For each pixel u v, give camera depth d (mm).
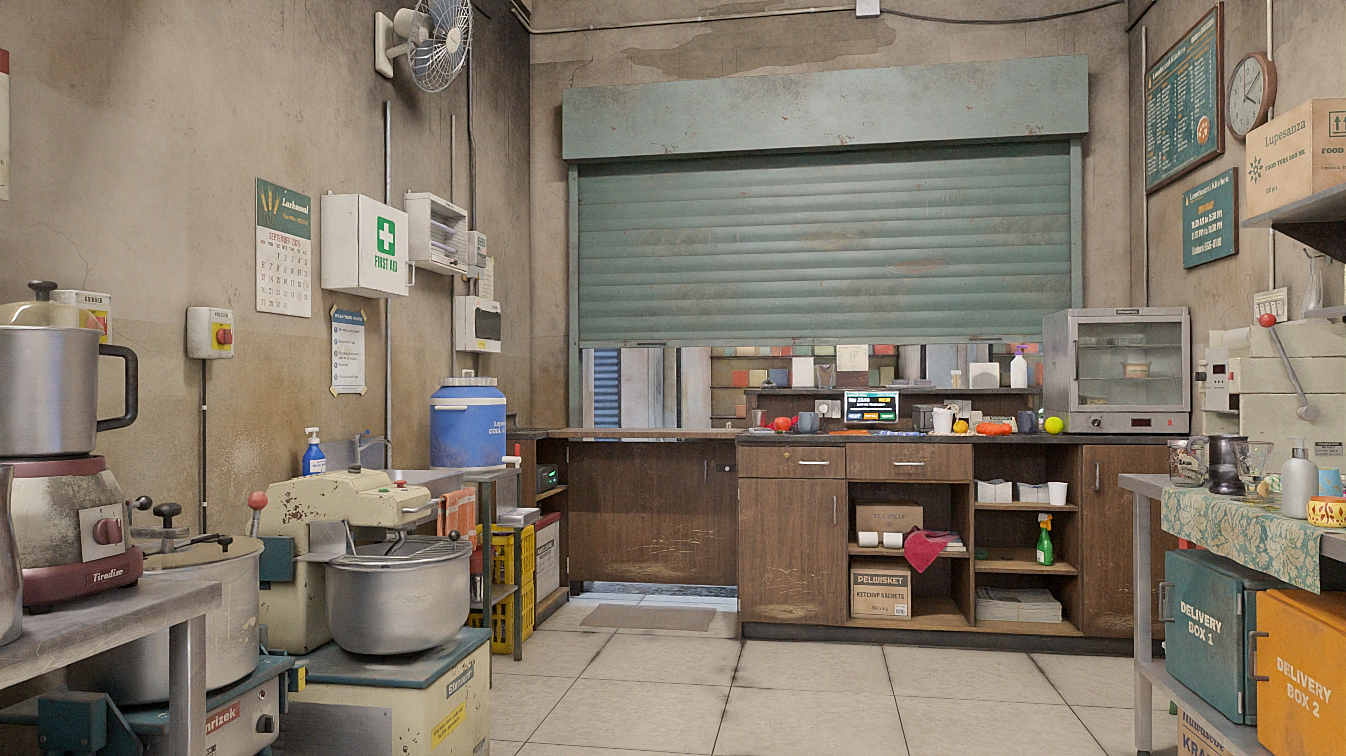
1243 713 2061
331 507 2144
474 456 3237
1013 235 4241
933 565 4141
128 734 1439
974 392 3986
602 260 4589
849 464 3680
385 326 3128
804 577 3711
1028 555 3882
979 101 4140
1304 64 2694
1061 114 4076
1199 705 2196
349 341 2878
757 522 3747
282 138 2529
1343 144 2211
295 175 2591
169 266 2084
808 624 3727
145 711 1498
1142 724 2544
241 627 1618
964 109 4152
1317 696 1701
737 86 4341
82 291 1766
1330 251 2452
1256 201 2481
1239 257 3114
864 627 3725
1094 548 3511
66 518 1118
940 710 2946
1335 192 2094
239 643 1613
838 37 4441
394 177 3200
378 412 3074
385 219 2849
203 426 2179
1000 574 4089
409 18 3021
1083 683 3206
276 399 2494
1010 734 2742
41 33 1742
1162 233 3804
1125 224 4203
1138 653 2548
